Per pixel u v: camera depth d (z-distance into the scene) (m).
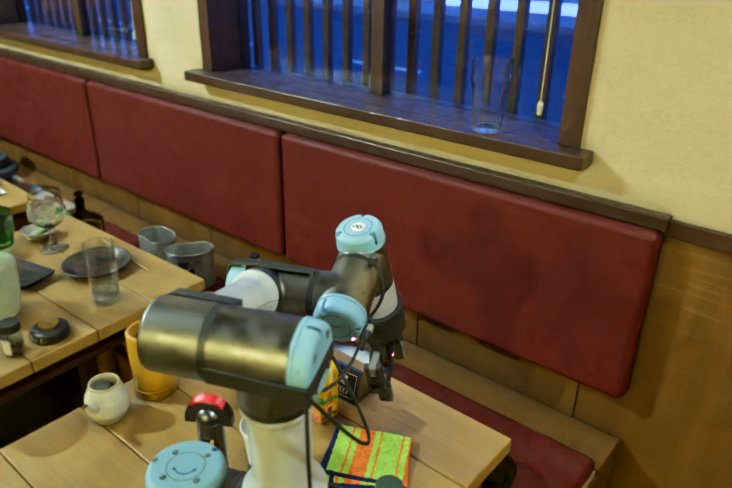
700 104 1.165
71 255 1.609
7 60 2.812
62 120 2.654
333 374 1.072
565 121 1.326
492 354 1.661
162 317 0.604
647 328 1.368
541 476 1.342
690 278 1.276
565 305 1.418
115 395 1.076
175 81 2.156
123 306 1.435
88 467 1.010
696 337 1.307
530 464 1.372
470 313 1.598
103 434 1.075
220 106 1.997
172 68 2.144
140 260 1.632
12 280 1.357
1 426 2.101
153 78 2.232
